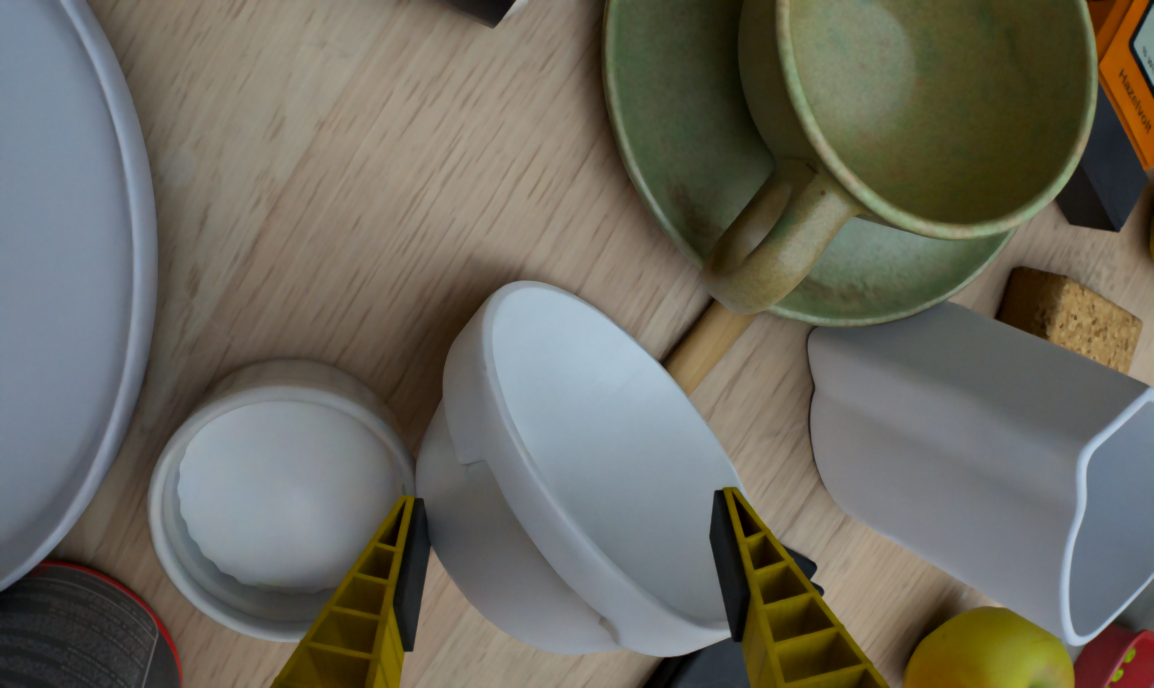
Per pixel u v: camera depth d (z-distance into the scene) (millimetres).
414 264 214
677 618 150
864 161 217
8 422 179
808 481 268
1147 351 314
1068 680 257
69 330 181
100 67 154
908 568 294
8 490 182
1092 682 1709
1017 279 270
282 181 199
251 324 205
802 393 259
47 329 179
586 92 216
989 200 184
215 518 197
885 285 229
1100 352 262
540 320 212
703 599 193
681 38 212
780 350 253
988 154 200
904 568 293
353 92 199
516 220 219
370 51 198
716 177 220
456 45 204
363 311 213
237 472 196
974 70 207
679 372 236
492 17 183
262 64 191
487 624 245
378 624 139
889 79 219
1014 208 173
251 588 201
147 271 168
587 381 230
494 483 154
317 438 200
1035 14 180
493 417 152
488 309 174
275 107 194
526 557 154
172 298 197
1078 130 171
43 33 164
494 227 218
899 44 216
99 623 184
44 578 189
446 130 208
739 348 248
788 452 263
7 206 169
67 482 184
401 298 215
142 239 165
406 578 151
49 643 163
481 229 217
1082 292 252
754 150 220
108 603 194
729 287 180
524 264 223
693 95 215
